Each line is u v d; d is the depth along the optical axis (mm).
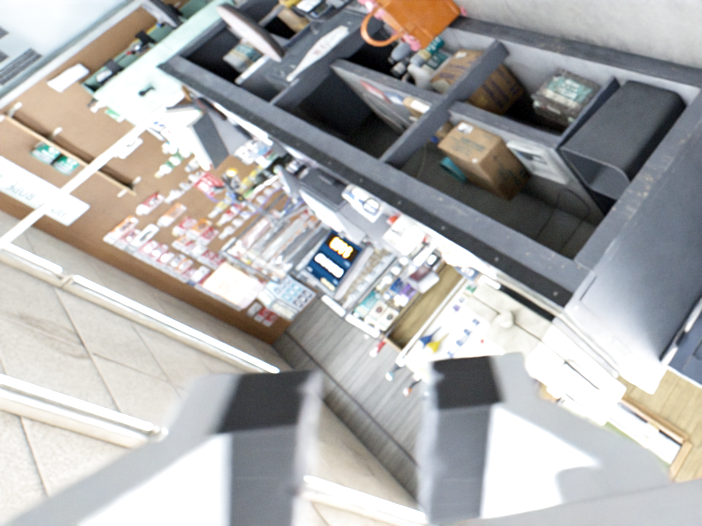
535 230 3082
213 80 3781
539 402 89
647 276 2159
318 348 7505
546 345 1957
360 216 2812
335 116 3710
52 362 3679
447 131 2975
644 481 74
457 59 3275
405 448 6250
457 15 3183
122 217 6328
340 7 3176
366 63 3773
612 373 2339
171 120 4065
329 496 4415
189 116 4063
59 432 3077
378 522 4764
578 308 1909
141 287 6389
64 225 5997
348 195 2603
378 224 2889
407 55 3599
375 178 2598
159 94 5902
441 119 2820
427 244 2727
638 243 2071
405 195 2460
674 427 5470
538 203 3193
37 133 5639
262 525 78
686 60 2362
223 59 4504
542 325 1961
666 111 2343
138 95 5783
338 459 5507
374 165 2659
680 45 2305
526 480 84
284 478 78
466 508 89
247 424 76
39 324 4042
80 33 5830
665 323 2328
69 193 5967
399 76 3955
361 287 5807
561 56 2720
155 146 6391
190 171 6681
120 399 3825
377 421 6564
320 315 7848
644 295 2174
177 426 74
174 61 4193
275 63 3775
